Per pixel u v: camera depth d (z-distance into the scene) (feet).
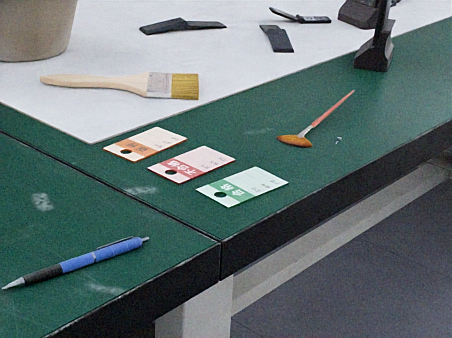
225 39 4.386
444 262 7.387
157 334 3.613
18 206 2.600
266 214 2.630
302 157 3.048
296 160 3.021
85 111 3.352
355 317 6.551
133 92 3.582
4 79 3.645
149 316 2.302
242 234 2.529
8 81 3.625
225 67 3.958
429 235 7.820
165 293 2.324
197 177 2.851
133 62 3.957
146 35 4.376
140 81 3.604
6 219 2.522
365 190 3.081
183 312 3.438
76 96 3.502
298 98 3.622
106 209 2.609
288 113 3.451
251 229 2.560
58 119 3.260
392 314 6.615
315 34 4.557
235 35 4.465
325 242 6.329
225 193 2.738
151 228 2.513
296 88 3.740
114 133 3.161
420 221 8.065
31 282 2.195
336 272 7.140
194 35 4.426
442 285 7.042
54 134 3.129
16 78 3.665
